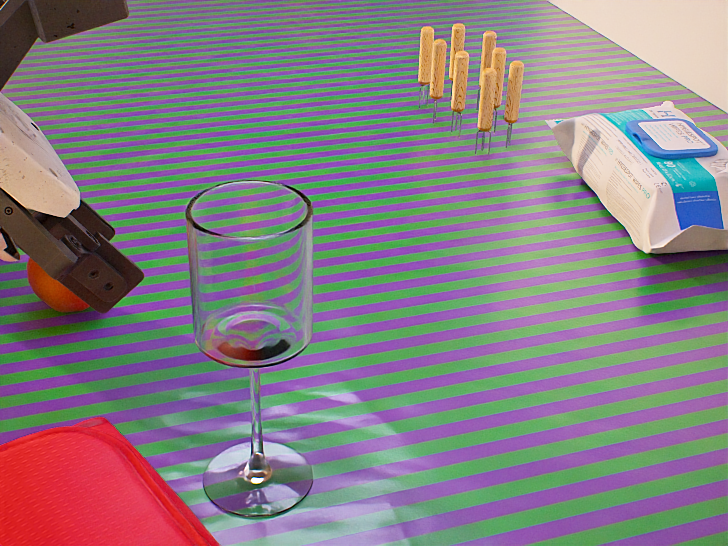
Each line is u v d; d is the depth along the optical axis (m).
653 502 0.729
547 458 0.765
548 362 0.866
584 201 1.116
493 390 0.832
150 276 0.965
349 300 0.939
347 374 0.845
